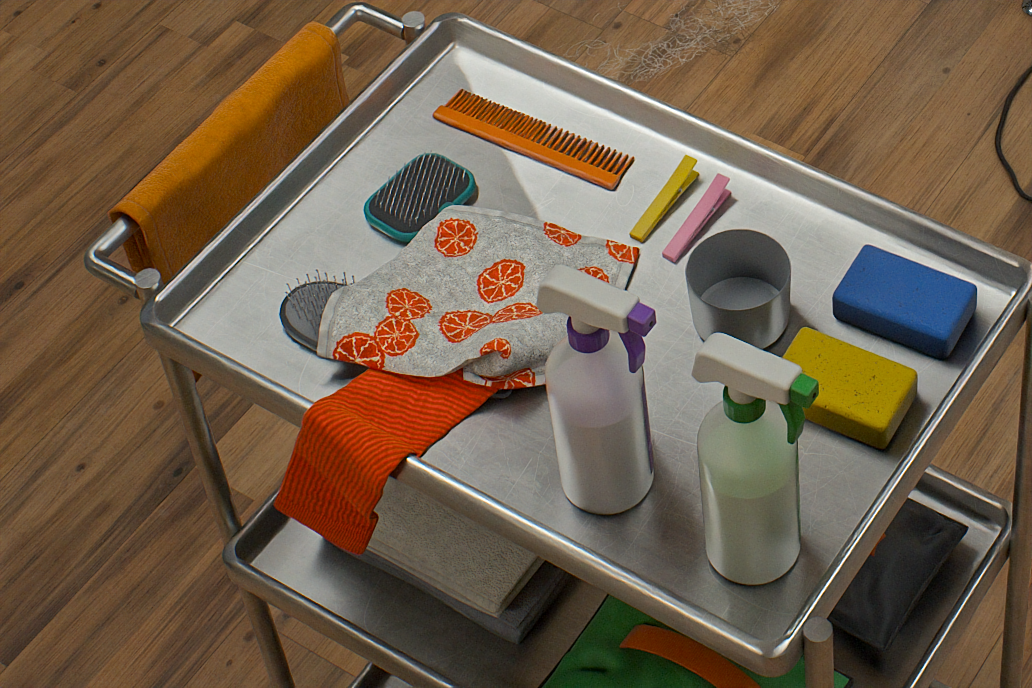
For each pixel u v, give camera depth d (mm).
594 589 2102
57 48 3338
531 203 1982
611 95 2044
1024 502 2037
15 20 3381
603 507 1745
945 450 2818
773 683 1973
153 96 3266
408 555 2026
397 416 1813
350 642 2046
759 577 1700
